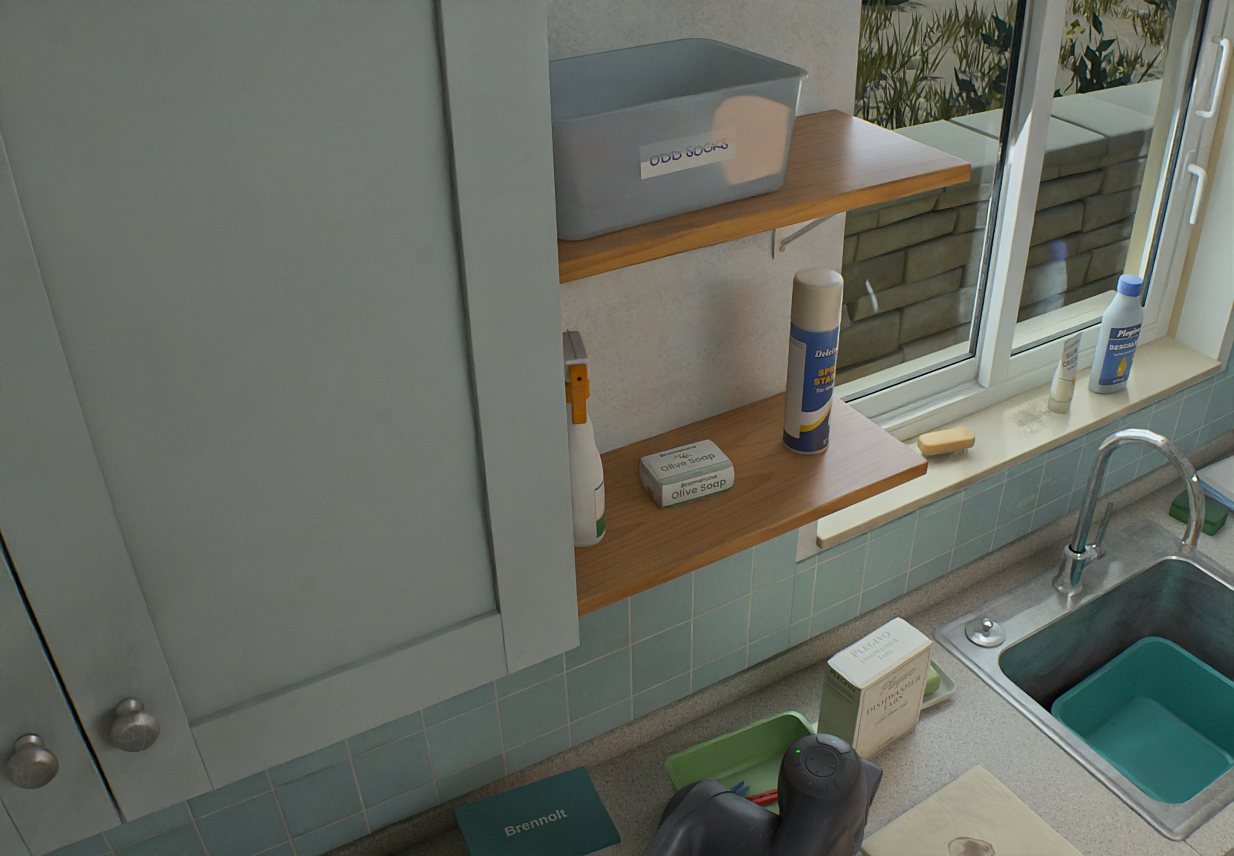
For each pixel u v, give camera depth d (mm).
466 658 884
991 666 1684
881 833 1396
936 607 1809
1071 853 1352
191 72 582
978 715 1602
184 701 769
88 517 660
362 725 859
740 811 1006
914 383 1796
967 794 1443
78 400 629
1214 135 1870
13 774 677
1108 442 1663
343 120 640
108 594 690
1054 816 1437
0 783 709
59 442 629
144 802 781
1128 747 1861
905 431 1778
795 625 1647
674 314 1255
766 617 1599
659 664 1522
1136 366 1981
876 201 1029
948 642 1732
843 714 1474
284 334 684
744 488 1226
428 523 811
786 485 1230
